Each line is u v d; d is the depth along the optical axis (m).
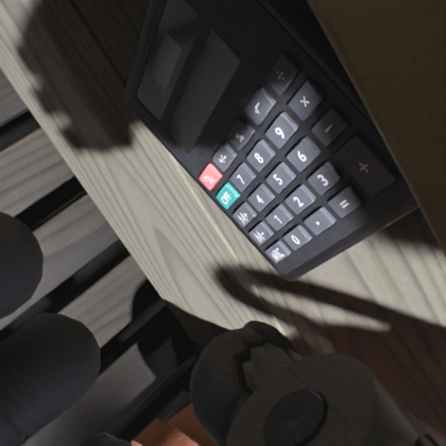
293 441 0.051
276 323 0.300
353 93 0.145
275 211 0.203
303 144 0.169
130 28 0.222
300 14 0.145
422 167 0.110
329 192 0.177
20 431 0.076
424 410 0.248
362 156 0.155
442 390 0.228
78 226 0.422
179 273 0.353
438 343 0.210
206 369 0.073
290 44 0.149
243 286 0.299
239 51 0.165
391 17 0.109
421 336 0.215
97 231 0.430
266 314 0.301
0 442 0.073
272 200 0.208
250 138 0.189
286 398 0.056
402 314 0.215
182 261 0.337
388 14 0.108
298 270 0.221
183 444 0.262
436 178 0.112
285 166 0.184
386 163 0.152
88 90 0.282
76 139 0.333
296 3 0.146
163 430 0.276
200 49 0.177
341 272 0.226
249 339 0.076
